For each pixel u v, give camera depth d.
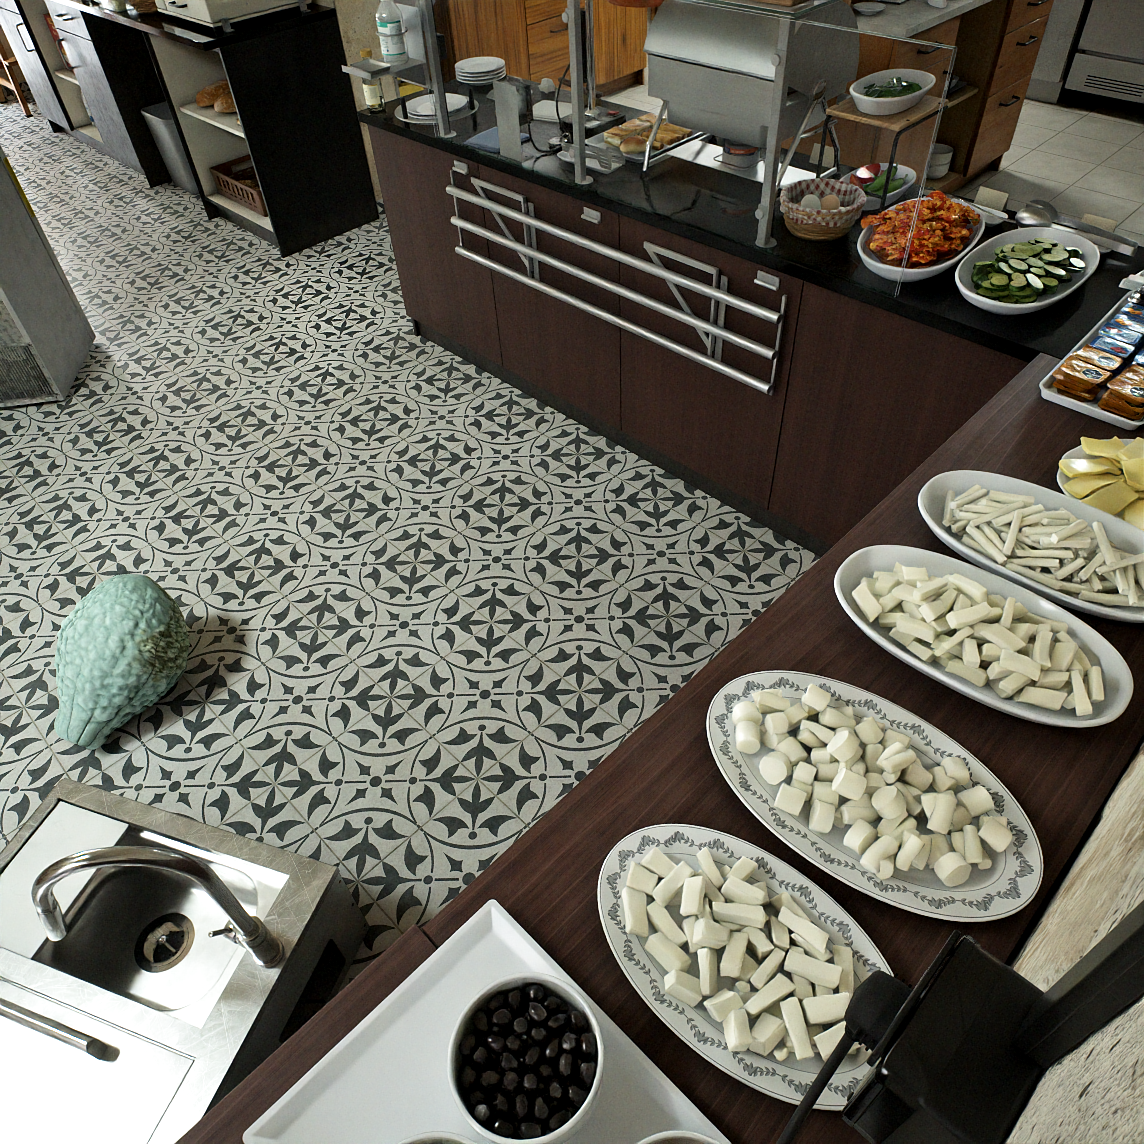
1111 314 1.594
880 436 1.938
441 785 1.900
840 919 0.827
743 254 1.913
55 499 2.680
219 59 3.818
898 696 1.035
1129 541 1.164
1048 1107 0.333
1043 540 1.128
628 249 2.190
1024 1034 0.373
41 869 1.517
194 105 3.794
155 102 4.310
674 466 2.591
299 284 3.632
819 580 1.176
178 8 3.355
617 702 2.036
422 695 2.077
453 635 2.208
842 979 0.784
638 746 1.003
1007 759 0.967
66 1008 1.339
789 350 1.993
